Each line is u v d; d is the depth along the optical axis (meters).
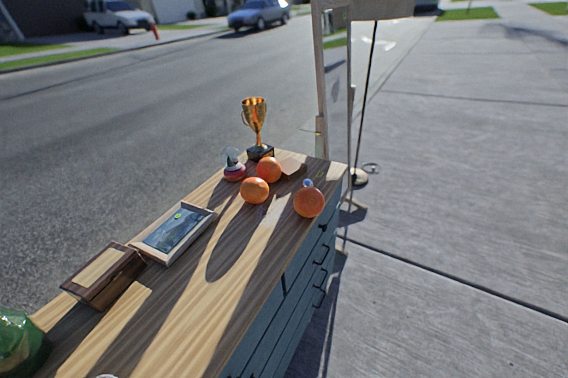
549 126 2.890
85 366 0.494
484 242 1.675
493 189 2.092
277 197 0.864
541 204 1.924
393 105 3.712
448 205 1.973
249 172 1.002
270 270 0.639
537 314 1.309
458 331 1.260
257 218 0.792
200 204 0.863
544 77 4.239
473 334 1.247
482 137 2.793
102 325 0.554
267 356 0.765
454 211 1.917
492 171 2.288
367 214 1.950
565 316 1.297
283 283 0.732
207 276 0.635
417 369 1.146
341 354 1.208
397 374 1.135
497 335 1.240
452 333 1.255
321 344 1.248
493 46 6.428
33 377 0.487
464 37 7.756
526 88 3.900
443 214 1.899
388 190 2.164
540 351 1.184
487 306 1.349
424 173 2.327
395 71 5.212
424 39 8.018
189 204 0.833
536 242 1.655
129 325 0.550
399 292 1.436
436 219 1.864
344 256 1.656
